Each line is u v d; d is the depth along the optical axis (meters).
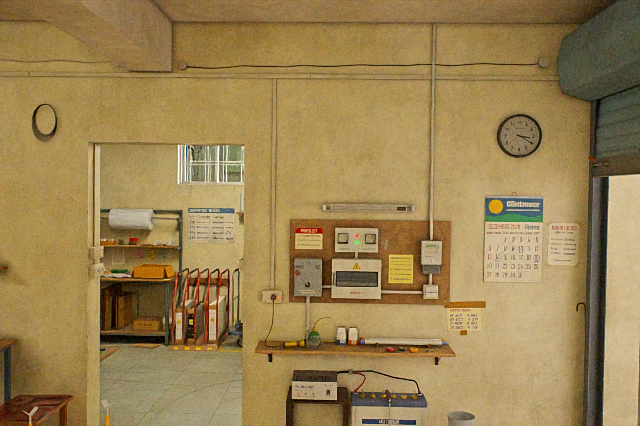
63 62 4.310
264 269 4.312
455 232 4.270
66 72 4.298
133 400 5.375
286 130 4.282
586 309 4.150
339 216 4.288
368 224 4.266
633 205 4.065
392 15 4.060
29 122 4.328
